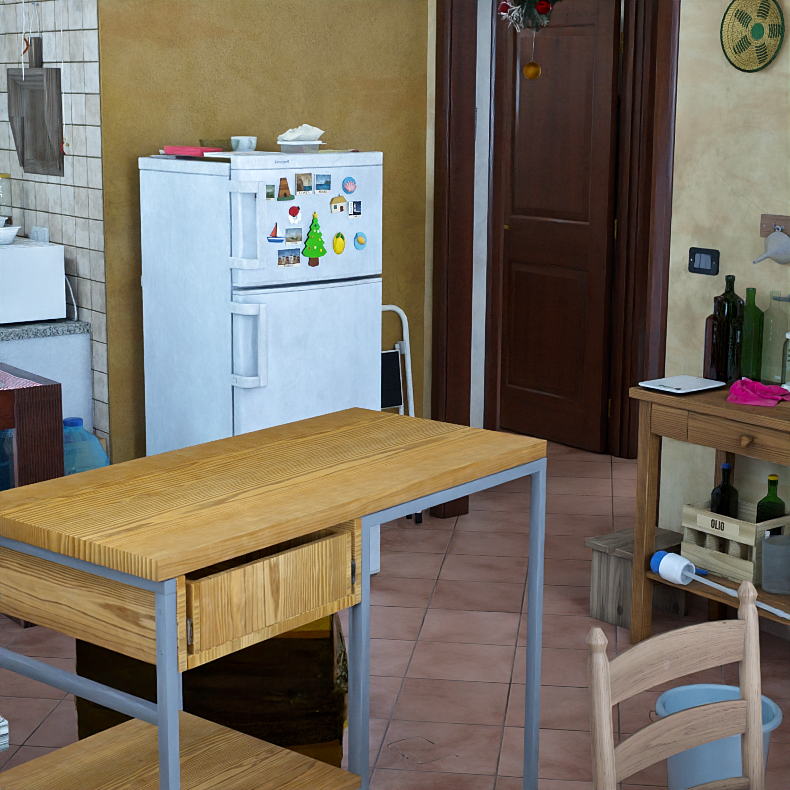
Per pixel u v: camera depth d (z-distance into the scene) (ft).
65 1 17.000
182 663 7.649
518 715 13.728
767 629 15.878
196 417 16.398
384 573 17.723
